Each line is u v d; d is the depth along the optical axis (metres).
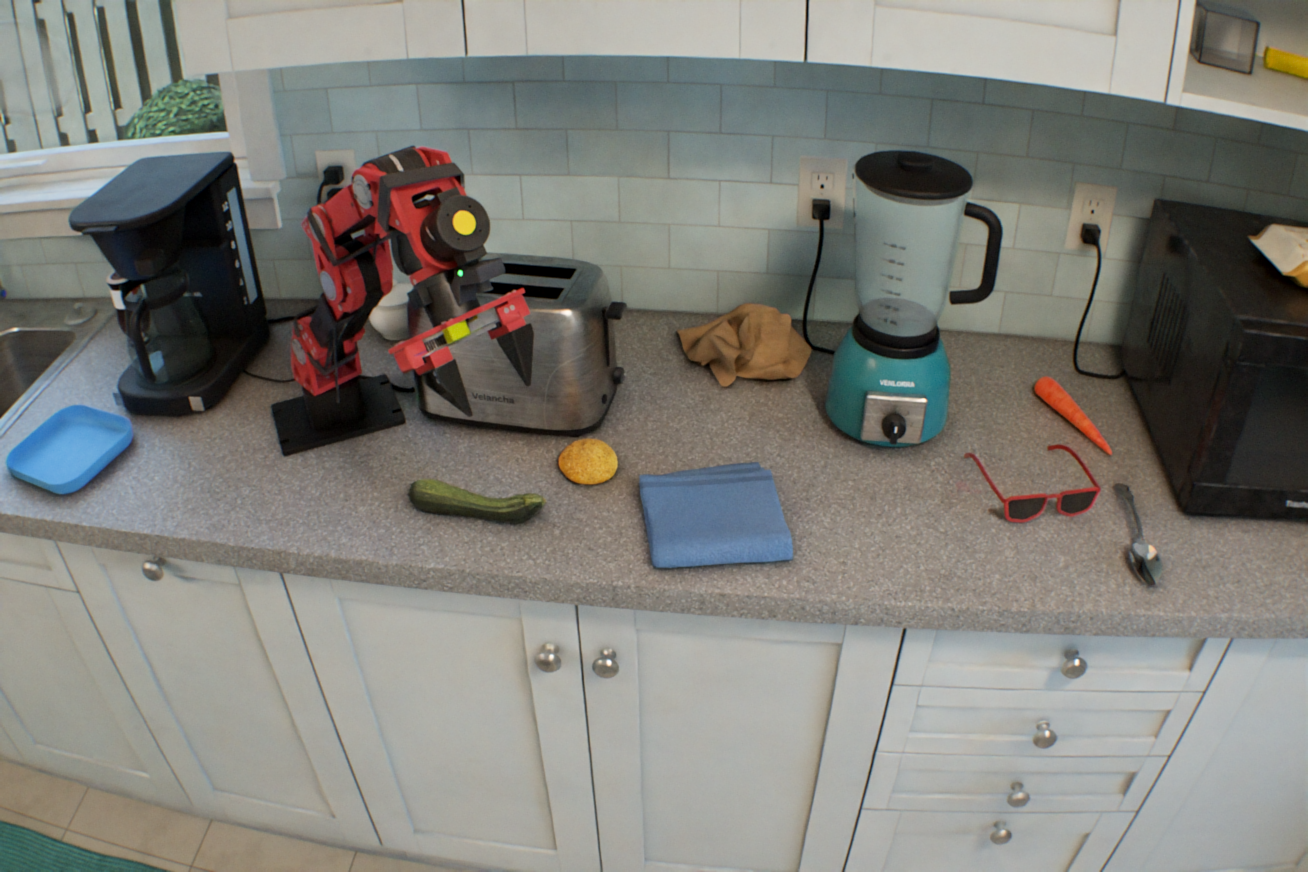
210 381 1.440
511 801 1.545
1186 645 1.175
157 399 1.414
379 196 0.971
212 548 1.222
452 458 1.348
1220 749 1.292
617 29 1.067
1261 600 1.090
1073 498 1.213
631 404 1.441
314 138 1.537
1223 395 1.100
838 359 1.345
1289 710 1.230
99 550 1.326
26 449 1.364
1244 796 1.356
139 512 1.261
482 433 1.392
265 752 1.578
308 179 1.582
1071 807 1.388
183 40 1.118
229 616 1.374
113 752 1.690
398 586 1.210
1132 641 1.181
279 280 1.705
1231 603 1.090
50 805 1.867
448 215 0.952
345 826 1.668
